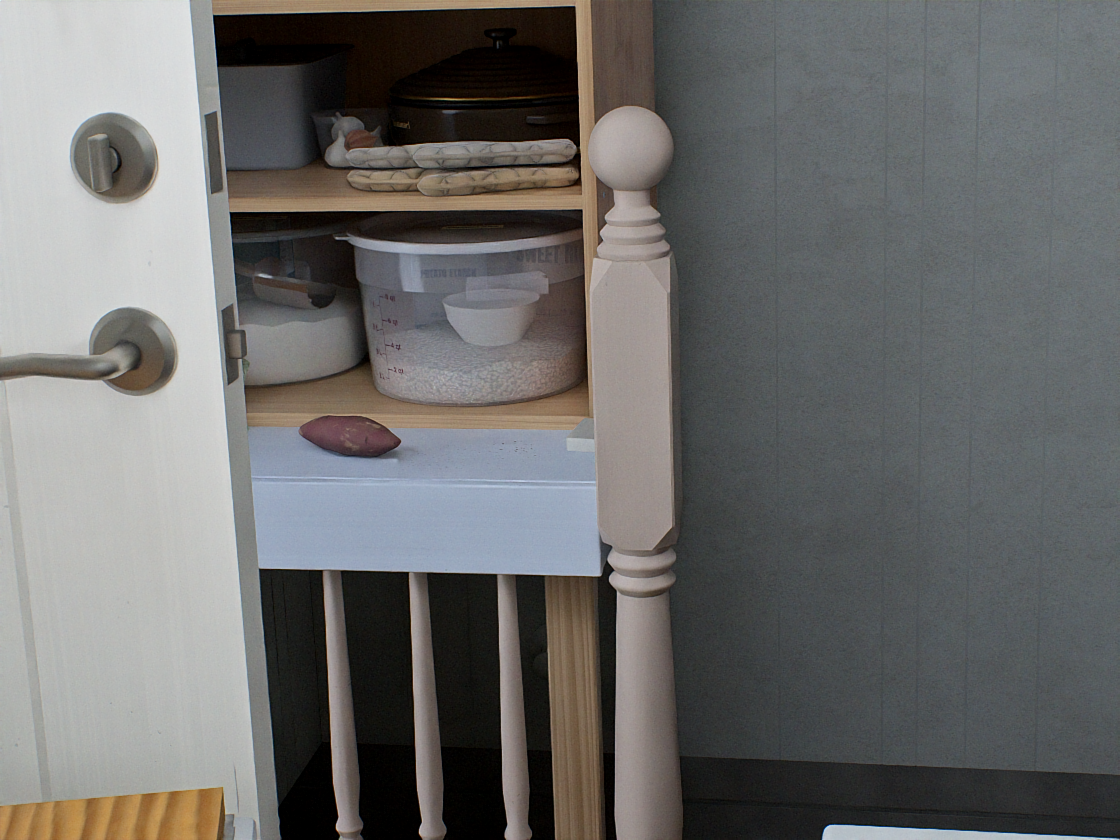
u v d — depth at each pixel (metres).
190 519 1.445
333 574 2.442
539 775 4.370
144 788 1.513
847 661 4.171
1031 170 3.834
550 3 2.419
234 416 1.437
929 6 3.784
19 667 1.515
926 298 3.935
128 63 1.359
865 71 3.836
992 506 4.027
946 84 3.817
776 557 4.136
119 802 1.297
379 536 2.385
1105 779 4.148
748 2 3.839
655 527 2.287
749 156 3.919
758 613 4.176
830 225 3.928
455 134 2.729
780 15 3.835
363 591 4.319
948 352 3.957
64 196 1.393
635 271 2.210
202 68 1.366
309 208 2.543
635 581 2.322
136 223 1.390
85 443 1.442
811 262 3.955
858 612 4.138
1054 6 3.745
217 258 1.398
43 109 1.379
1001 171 3.844
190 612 1.465
